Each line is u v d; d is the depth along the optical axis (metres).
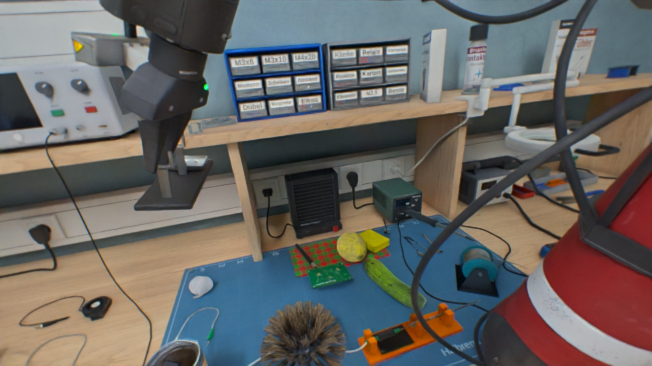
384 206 0.912
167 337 0.560
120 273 0.775
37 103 0.548
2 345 0.580
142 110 0.268
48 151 0.559
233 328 0.566
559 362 0.257
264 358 0.455
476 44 0.849
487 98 0.676
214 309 0.618
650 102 0.952
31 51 0.646
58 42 0.652
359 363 0.476
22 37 0.633
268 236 0.888
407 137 1.042
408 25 0.889
